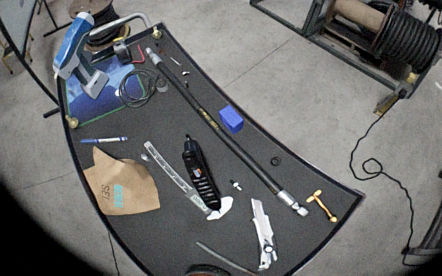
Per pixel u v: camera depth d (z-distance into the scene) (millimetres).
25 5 841
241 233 186
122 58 487
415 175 666
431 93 1265
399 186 641
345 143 1025
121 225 132
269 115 1237
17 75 863
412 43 1090
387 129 1064
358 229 455
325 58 1723
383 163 836
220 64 1604
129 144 318
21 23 710
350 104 1300
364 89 1412
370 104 1281
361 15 1421
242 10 2282
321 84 1476
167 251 113
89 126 316
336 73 1573
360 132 1083
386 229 380
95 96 383
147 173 265
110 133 324
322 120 1198
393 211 487
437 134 890
